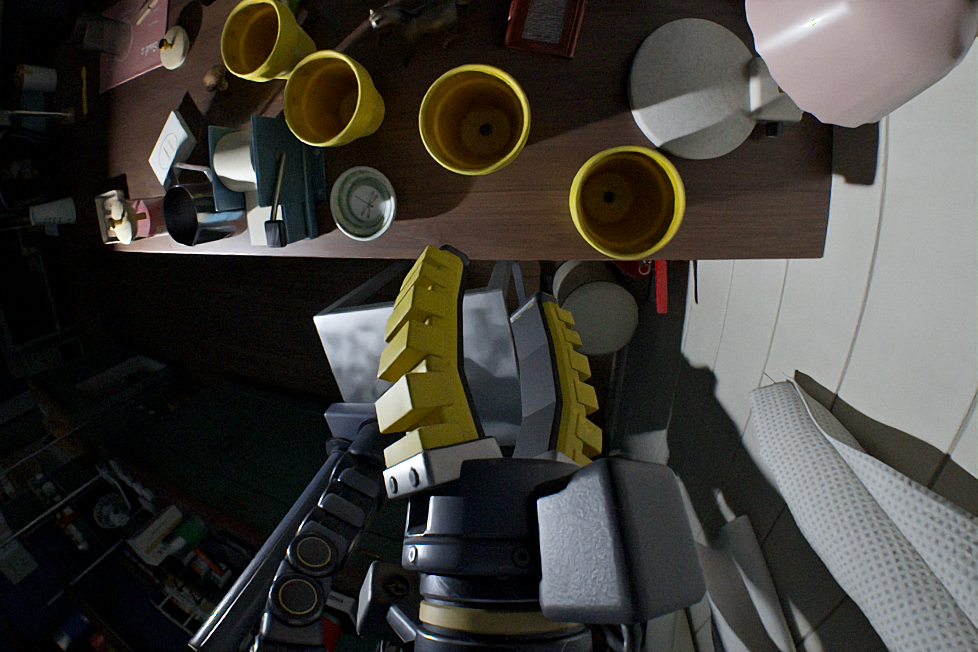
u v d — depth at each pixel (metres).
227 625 0.231
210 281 1.813
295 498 1.039
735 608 0.275
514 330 0.143
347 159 0.426
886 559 0.106
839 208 0.269
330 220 0.450
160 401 1.909
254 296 1.730
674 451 0.661
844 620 0.141
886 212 0.205
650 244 0.277
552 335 0.125
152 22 0.472
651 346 0.902
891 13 0.068
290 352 1.742
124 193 0.579
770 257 0.316
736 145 0.292
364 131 0.366
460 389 0.084
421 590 0.055
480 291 0.644
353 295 0.862
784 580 0.241
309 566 0.255
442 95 0.309
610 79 0.329
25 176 0.631
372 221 0.424
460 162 0.322
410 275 0.123
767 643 0.202
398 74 0.387
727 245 0.329
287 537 0.360
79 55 0.562
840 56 0.096
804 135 0.279
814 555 0.214
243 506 0.946
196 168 0.440
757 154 0.300
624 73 0.324
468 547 0.052
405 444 0.073
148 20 0.475
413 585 0.106
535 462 0.064
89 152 0.601
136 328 2.222
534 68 0.348
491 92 0.320
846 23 0.085
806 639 0.170
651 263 0.673
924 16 0.059
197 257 1.807
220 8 0.432
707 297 0.596
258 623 0.788
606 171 0.341
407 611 0.084
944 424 0.123
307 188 0.430
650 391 0.873
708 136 0.299
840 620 0.145
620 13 0.310
